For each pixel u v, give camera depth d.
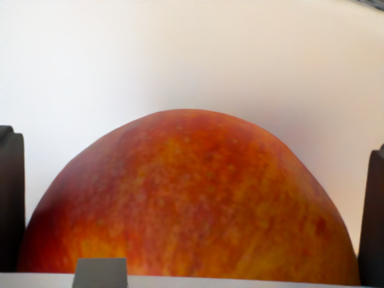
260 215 0.104
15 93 0.169
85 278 0.052
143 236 0.101
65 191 0.114
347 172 0.155
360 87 0.147
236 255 0.100
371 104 0.147
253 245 0.101
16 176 0.118
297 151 0.156
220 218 0.102
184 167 0.107
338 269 0.111
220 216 0.102
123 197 0.105
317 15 0.143
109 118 0.165
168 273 0.099
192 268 0.099
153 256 0.100
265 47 0.149
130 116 0.163
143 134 0.116
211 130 0.117
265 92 0.152
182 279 0.055
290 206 0.109
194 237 0.100
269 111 0.154
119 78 0.160
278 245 0.103
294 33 0.146
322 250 0.109
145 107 0.162
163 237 0.100
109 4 0.154
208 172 0.107
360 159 0.153
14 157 0.116
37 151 0.174
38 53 0.163
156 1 0.151
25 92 0.168
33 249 0.112
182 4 0.150
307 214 0.111
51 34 0.161
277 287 0.054
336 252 0.113
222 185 0.105
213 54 0.152
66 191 0.113
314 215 0.112
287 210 0.108
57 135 0.171
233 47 0.150
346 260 0.116
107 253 0.102
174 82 0.157
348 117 0.150
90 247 0.103
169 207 0.102
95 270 0.054
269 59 0.149
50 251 0.108
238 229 0.102
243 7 0.147
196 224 0.101
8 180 0.113
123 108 0.163
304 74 0.149
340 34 0.144
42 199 0.121
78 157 0.123
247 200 0.105
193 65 0.154
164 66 0.156
